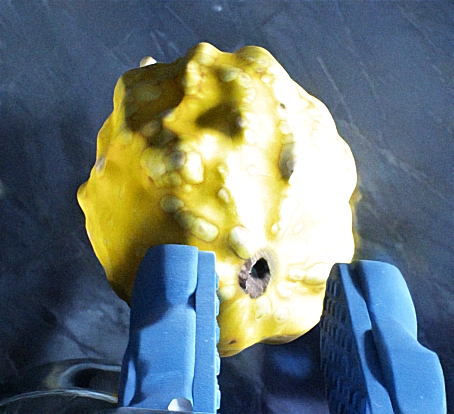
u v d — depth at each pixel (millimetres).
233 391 263
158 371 147
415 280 257
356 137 260
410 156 258
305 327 215
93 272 269
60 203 271
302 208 203
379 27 260
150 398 141
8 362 272
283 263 204
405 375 151
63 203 270
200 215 194
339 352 169
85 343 269
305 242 205
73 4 271
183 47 267
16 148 273
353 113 260
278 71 215
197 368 149
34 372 262
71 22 271
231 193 195
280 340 219
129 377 149
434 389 150
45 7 273
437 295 256
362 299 171
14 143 273
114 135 210
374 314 168
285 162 200
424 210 257
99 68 270
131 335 162
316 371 260
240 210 195
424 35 258
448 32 257
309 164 204
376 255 258
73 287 269
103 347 268
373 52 260
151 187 198
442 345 255
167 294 167
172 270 172
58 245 270
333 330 176
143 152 200
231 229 195
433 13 258
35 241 271
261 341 223
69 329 269
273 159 200
